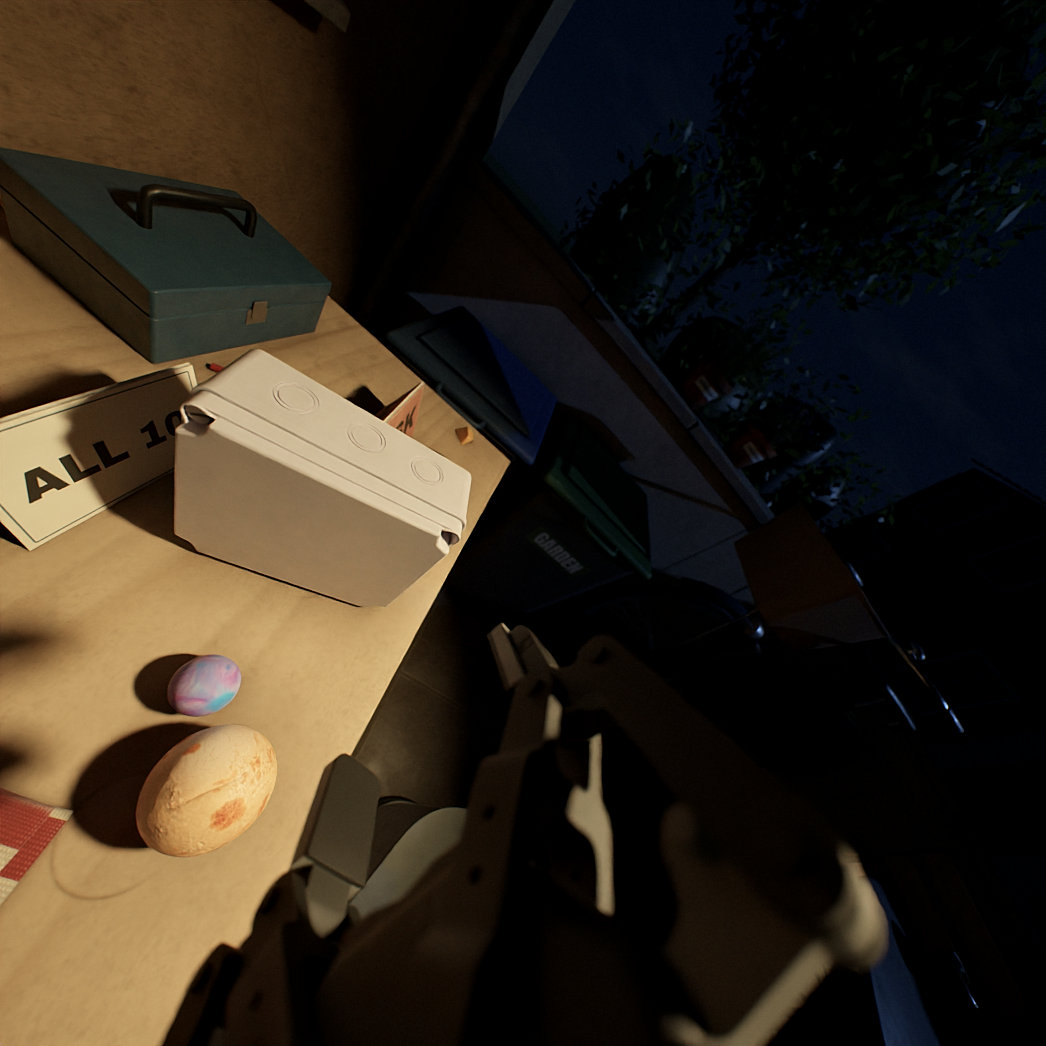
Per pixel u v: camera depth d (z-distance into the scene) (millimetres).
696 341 2012
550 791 62
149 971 132
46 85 246
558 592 1037
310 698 235
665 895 1124
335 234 684
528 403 866
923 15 2364
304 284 345
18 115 245
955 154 2597
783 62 2931
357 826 99
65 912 125
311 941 61
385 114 555
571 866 65
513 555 991
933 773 1327
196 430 154
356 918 79
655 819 1284
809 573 801
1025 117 2998
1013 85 2209
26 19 214
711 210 1871
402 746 844
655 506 1279
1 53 215
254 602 240
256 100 387
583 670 78
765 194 3787
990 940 826
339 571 245
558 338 995
